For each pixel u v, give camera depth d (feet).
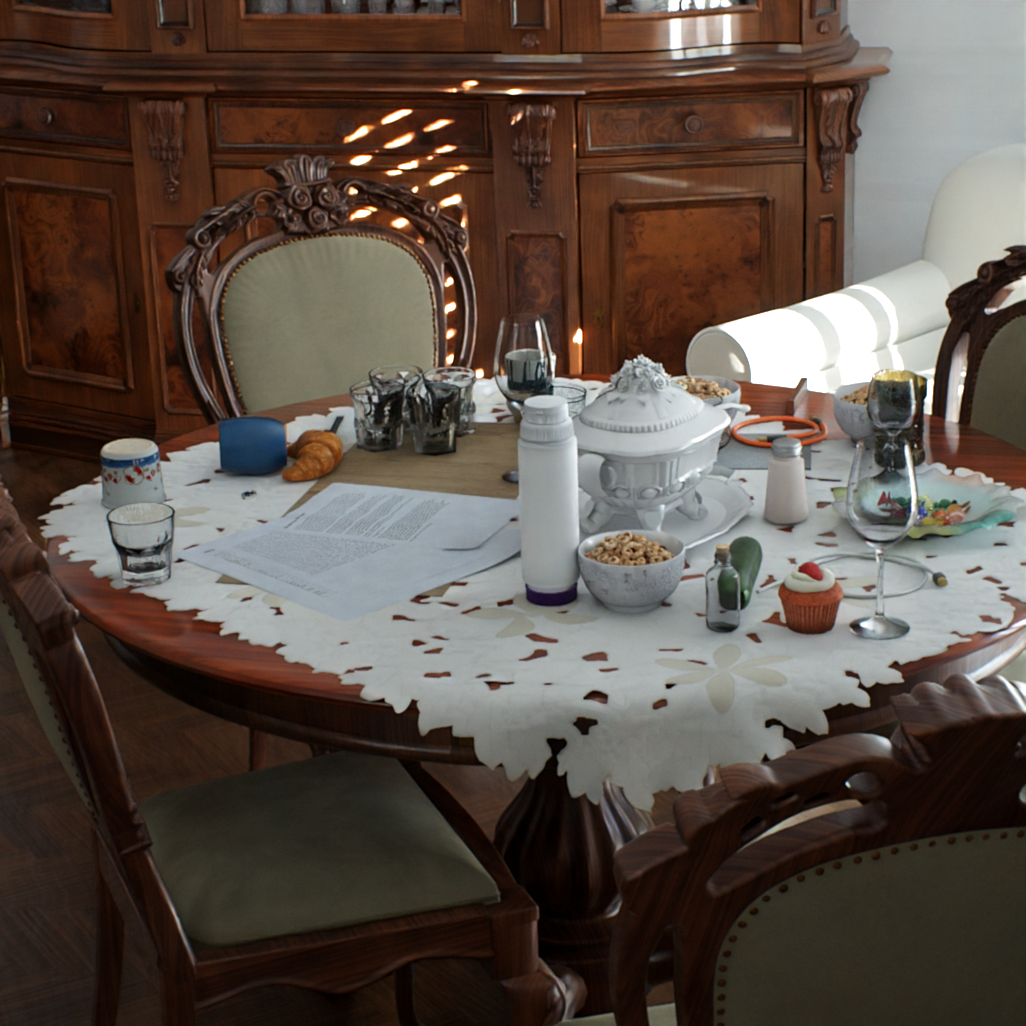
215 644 9.241
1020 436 11.580
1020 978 6.846
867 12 18.540
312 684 8.857
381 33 17.954
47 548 10.370
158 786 13.962
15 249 19.587
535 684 8.747
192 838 9.700
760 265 18.109
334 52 18.107
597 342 18.198
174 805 9.987
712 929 6.497
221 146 18.346
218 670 9.049
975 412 11.865
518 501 10.681
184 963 9.086
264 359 13.288
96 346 19.428
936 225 17.023
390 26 17.919
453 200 18.017
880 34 18.570
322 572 9.913
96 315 19.324
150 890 8.972
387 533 10.326
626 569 9.235
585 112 17.597
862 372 16.312
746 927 6.510
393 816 9.839
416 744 8.994
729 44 17.829
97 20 18.505
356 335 13.495
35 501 18.900
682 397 10.093
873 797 6.336
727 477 10.782
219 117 18.280
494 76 17.749
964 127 18.647
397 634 9.267
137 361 19.225
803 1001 6.687
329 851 9.541
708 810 6.304
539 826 10.882
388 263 13.581
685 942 6.517
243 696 9.321
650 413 9.927
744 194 17.894
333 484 10.989
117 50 18.579
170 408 19.121
